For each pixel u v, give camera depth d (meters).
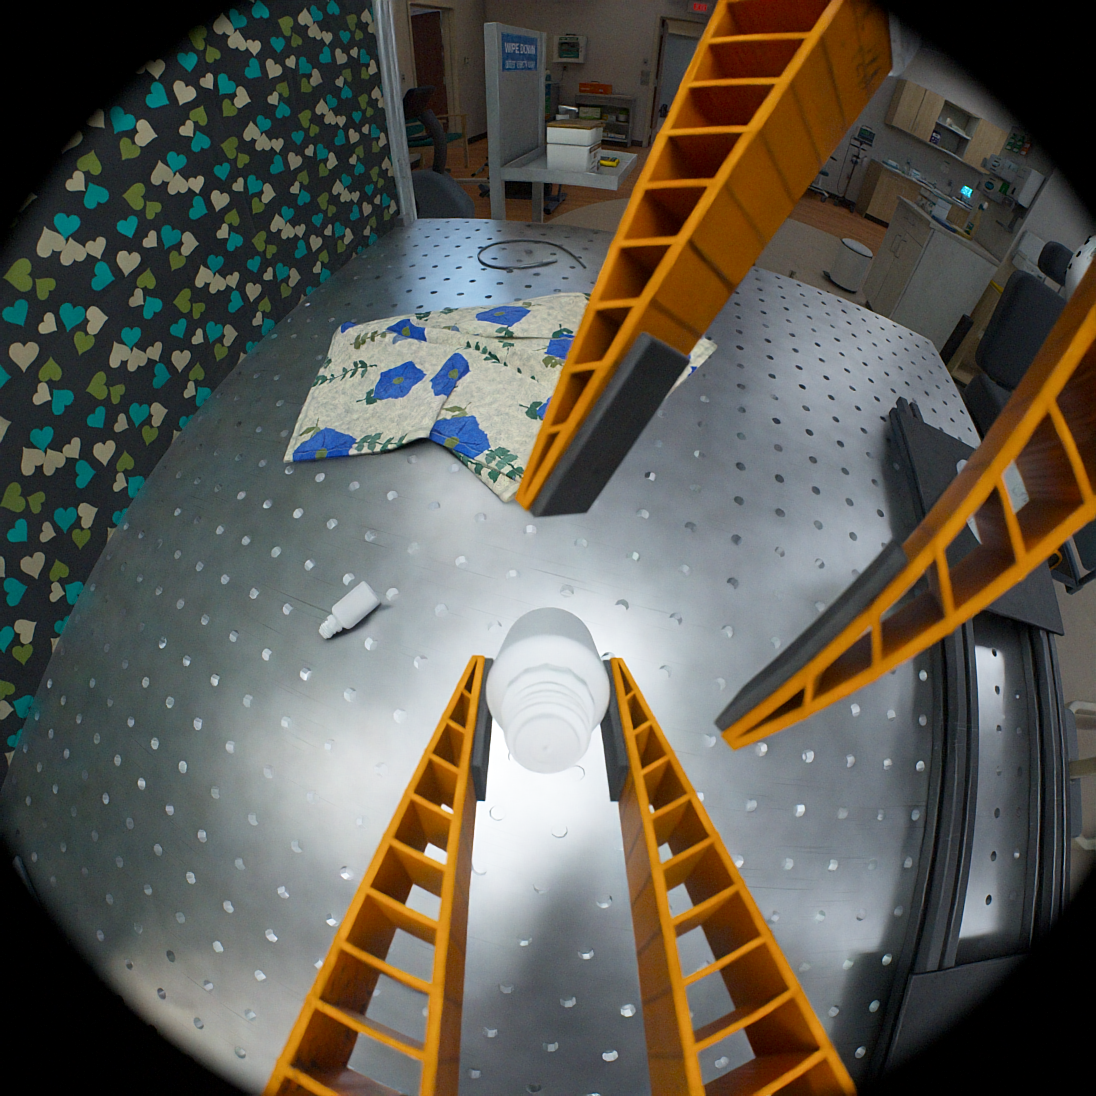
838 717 0.345
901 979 0.192
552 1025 0.212
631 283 0.058
